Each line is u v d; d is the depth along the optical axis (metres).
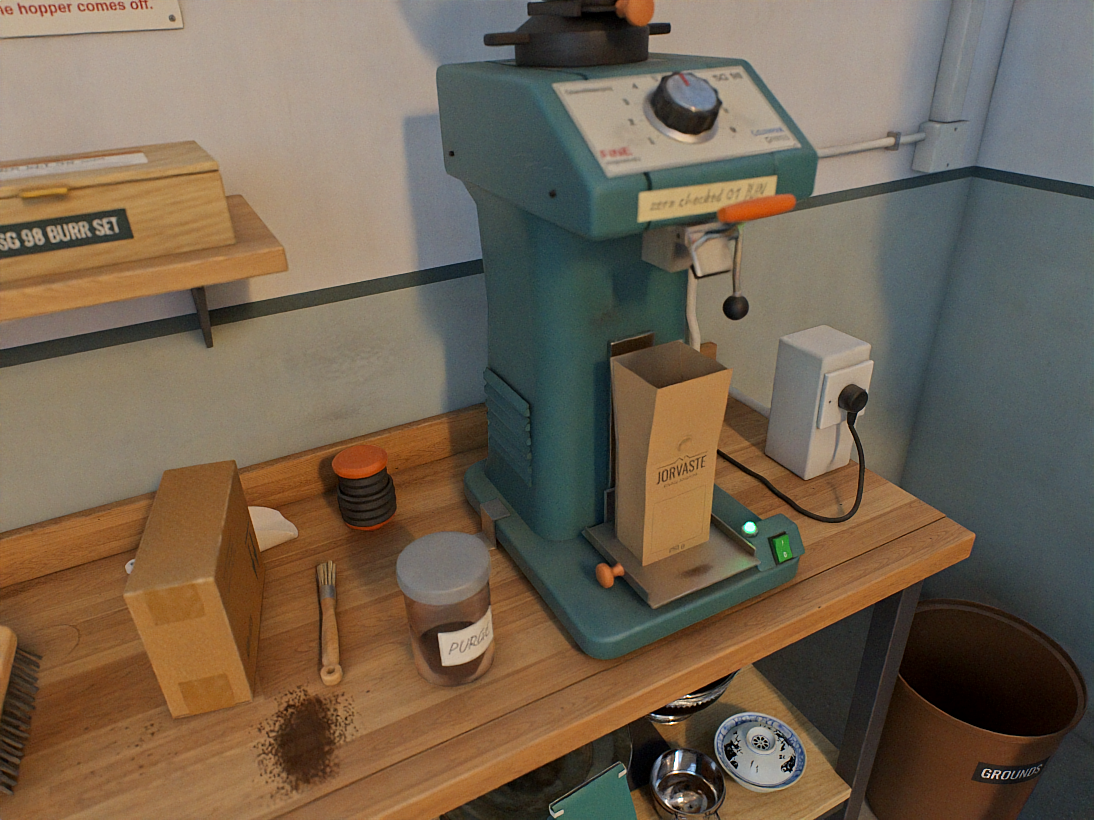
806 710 1.645
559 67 0.748
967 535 0.992
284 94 0.903
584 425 0.881
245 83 0.879
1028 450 1.589
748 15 1.149
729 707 1.419
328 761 0.732
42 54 0.784
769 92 0.734
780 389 1.106
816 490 1.092
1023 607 1.693
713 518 0.929
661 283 0.847
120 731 0.771
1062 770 1.500
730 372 0.783
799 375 1.064
